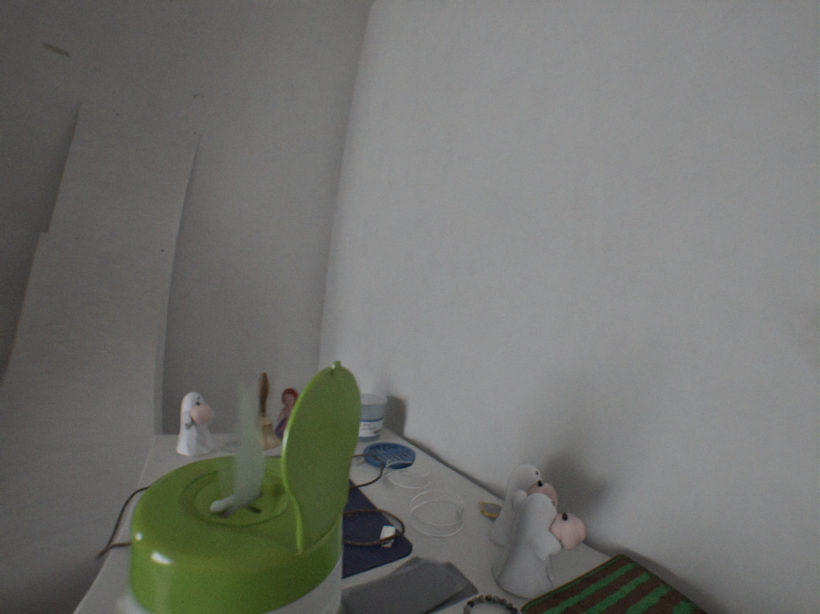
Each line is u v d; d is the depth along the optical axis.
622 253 0.410
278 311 1.282
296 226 1.304
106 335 0.795
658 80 0.358
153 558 0.094
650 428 0.358
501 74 0.616
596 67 0.435
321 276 1.382
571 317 0.470
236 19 1.054
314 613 0.119
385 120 1.065
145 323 0.872
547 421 0.486
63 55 0.795
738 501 0.267
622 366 0.399
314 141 1.318
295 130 1.264
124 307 0.837
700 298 0.323
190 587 0.092
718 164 0.304
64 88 0.796
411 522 0.432
